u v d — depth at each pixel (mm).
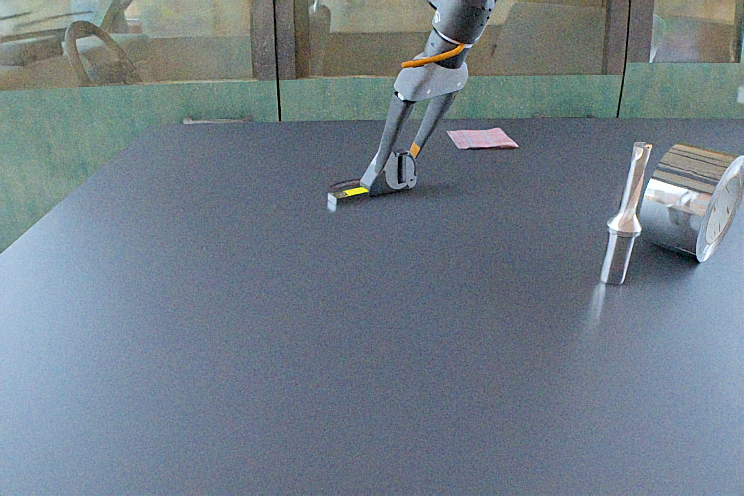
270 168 846
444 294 504
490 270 547
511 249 591
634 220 492
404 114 634
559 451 332
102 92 1231
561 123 1155
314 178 803
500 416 360
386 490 305
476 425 352
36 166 1291
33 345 423
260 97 1262
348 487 307
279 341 434
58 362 405
